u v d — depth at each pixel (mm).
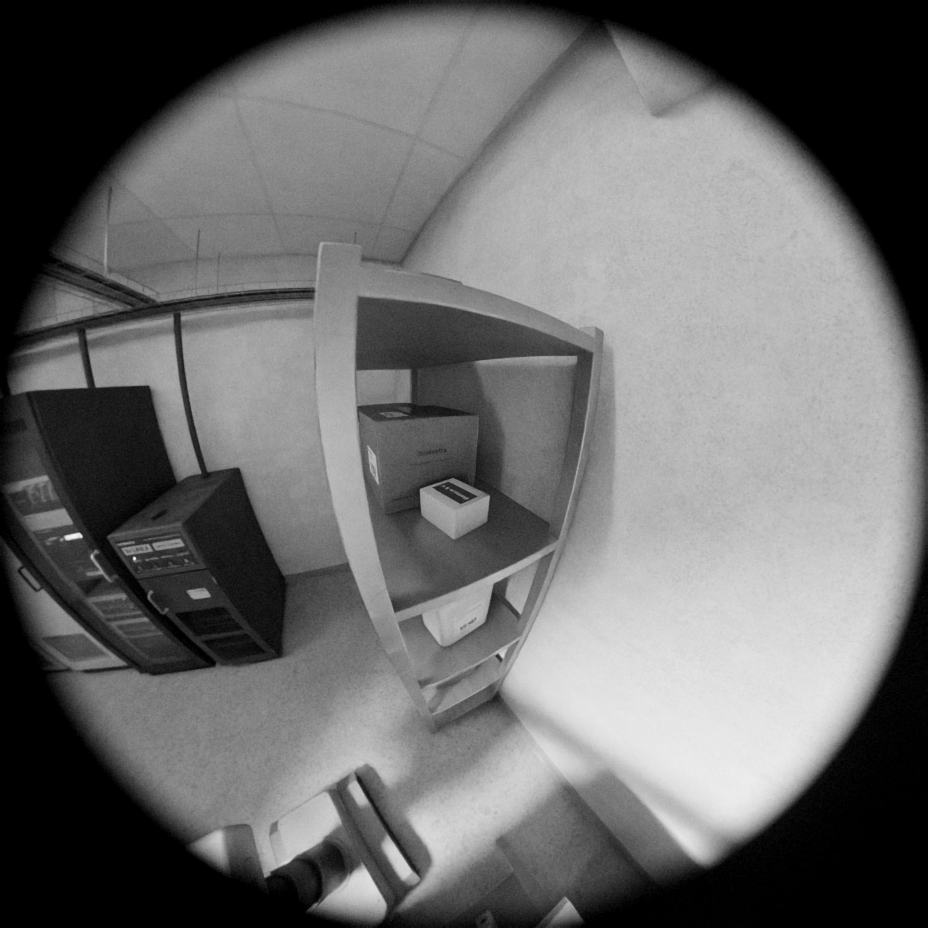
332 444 168
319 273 115
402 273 146
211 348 836
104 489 358
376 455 464
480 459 777
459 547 418
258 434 1200
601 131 144
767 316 111
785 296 85
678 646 244
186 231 364
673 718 211
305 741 566
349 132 265
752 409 157
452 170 481
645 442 311
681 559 262
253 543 1164
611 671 367
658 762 199
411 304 170
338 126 235
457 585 329
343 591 1669
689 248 158
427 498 477
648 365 279
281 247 781
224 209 373
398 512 522
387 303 162
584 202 251
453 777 536
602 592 408
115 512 402
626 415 335
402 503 521
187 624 582
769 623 125
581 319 363
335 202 574
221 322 817
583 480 439
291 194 451
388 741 676
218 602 673
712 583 211
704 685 183
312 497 1557
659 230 179
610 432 369
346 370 155
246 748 416
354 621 1410
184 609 562
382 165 427
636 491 337
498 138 317
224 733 425
